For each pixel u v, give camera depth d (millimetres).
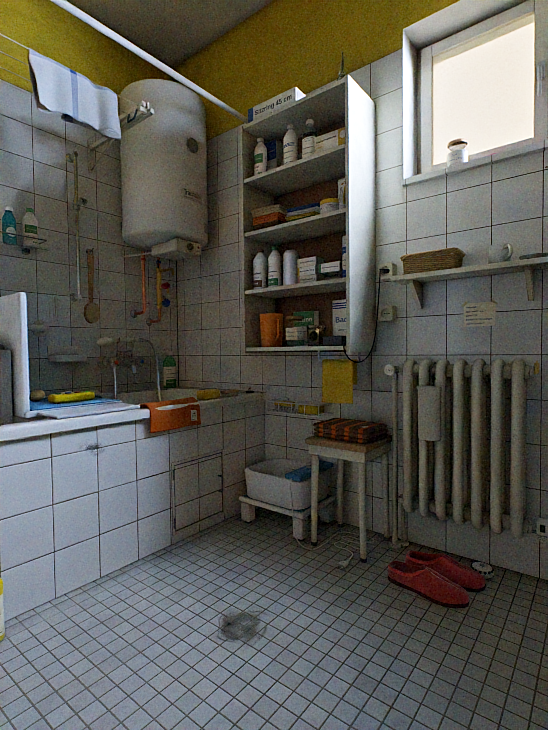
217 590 1358
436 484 1496
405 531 1691
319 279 1711
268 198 2014
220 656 1064
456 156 1538
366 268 1661
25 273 1877
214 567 1502
